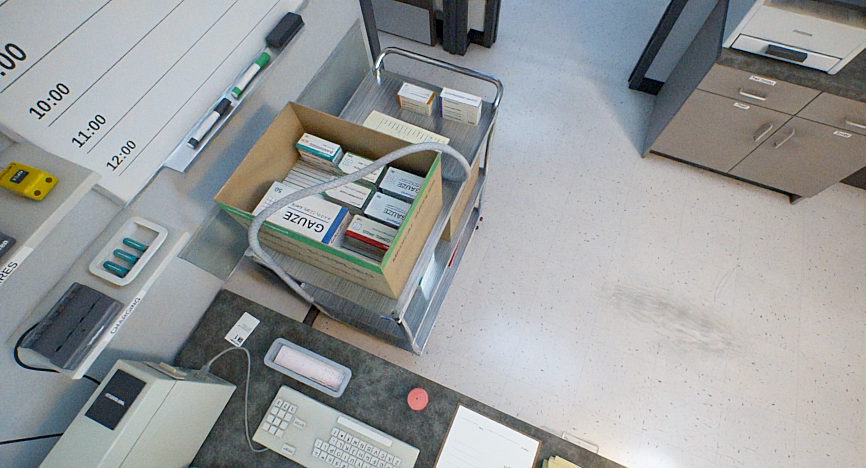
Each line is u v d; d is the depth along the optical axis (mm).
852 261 1934
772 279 1895
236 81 900
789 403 1663
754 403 1663
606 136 2261
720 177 2142
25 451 759
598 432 1618
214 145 924
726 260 1937
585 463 930
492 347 1763
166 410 780
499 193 2101
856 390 1684
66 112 616
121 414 701
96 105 652
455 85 2429
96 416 700
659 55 2175
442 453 936
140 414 718
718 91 1667
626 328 1797
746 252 1955
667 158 2195
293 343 1017
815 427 1625
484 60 2519
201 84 822
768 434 1614
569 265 1927
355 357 1033
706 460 1575
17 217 523
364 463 912
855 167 1723
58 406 790
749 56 1526
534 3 2753
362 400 989
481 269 1919
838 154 1701
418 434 957
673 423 1632
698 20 1946
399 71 2479
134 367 738
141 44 684
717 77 1617
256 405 985
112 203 746
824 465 1567
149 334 942
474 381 1702
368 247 893
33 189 519
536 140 2249
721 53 1533
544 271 1914
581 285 1884
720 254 1951
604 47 2567
